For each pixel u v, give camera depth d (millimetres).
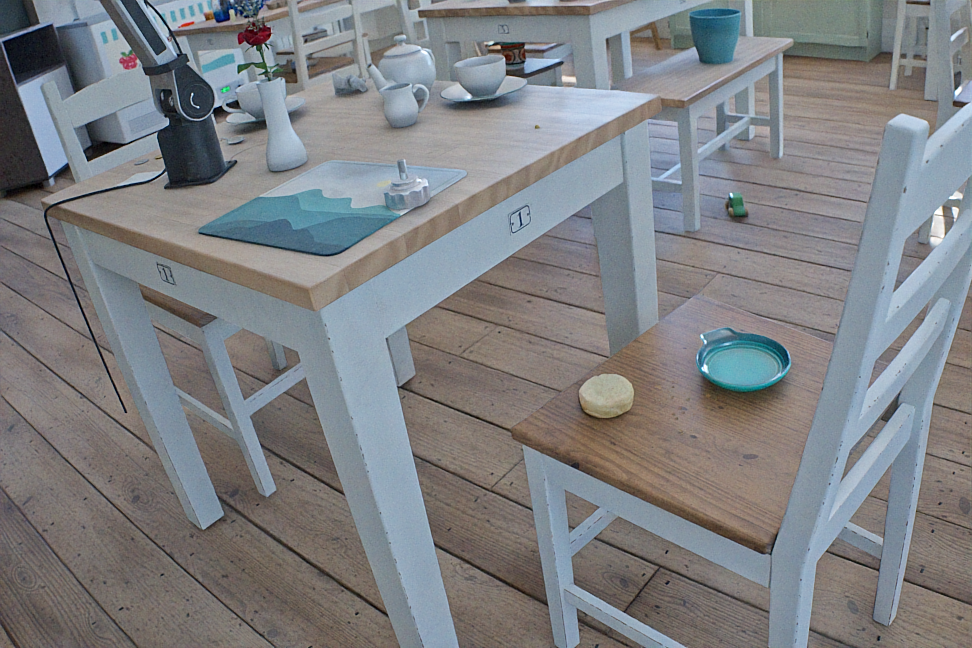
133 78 1618
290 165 1107
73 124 1527
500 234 1005
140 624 1379
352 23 3451
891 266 559
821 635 1175
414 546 1009
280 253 845
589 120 1109
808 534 734
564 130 1082
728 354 1067
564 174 1082
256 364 2160
